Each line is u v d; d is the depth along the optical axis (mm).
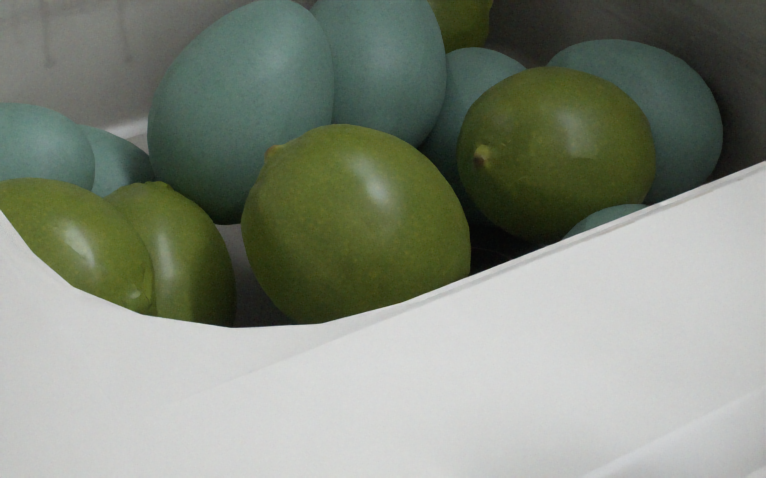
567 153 500
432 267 441
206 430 239
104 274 420
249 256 449
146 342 257
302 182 435
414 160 446
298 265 435
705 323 262
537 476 231
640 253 279
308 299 440
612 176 506
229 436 238
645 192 523
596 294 269
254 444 237
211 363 253
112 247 424
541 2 674
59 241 417
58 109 622
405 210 435
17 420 240
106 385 248
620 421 242
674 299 268
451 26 634
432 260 440
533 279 273
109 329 260
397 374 251
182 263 471
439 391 247
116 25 621
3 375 249
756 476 240
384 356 255
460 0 636
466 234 455
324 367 252
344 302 437
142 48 632
